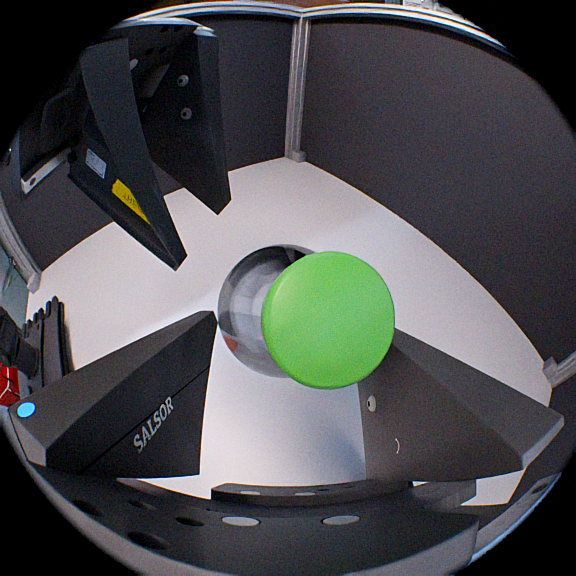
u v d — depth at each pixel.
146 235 0.079
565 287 0.238
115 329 0.336
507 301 0.404
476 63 0.163
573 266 0.205
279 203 0.575
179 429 0.058
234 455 0.248
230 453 0.249
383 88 0.386
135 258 0.439
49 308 0.296
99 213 0.472
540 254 0.284
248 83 0.481
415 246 0.515
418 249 0.510
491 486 0.183
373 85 0.399
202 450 0.246
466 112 0.275
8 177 0.140
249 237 0.489
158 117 0.077
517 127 0.196
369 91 0.420
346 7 0.215
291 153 0.742
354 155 0.591
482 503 0.165
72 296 0.364
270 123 0.638
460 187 0.396
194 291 0.398
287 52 0.441
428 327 0.382
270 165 0.724
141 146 0.052
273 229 0.509
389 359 0.066
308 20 0.326
